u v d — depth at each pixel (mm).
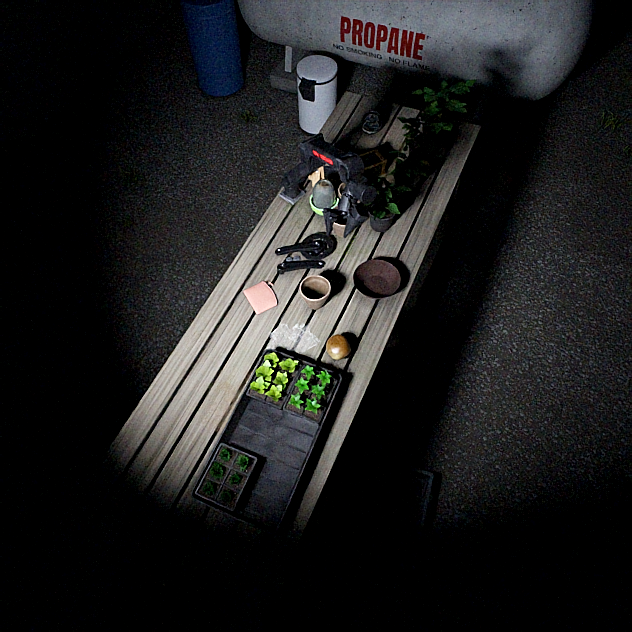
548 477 2387
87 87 4014
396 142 2444
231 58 3683
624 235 3096
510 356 2710
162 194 3402
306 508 1606
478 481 2388
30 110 3616
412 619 2115
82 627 1461
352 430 2267
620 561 2198
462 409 2570
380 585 2182
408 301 2602
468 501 2344
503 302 2883
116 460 1704
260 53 4175
